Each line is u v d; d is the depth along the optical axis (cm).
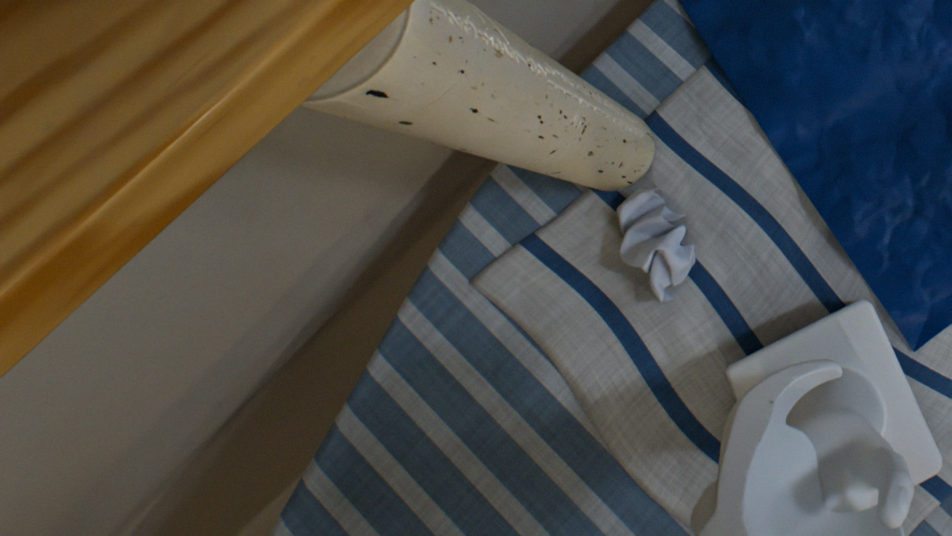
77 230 13.3
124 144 13.6
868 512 32.1
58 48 14.0
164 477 54.6
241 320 49.2
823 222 51.9
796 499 32.4
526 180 52.2
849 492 33.8
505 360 49.3
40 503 45.4
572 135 38.3
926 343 50.1
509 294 50.2
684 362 49.5
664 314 50.2
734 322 50.2
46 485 44.7
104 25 14.2
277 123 15.4
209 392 51.9
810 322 50.3
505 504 47.2
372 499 47.0
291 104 15.3
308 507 46.8
